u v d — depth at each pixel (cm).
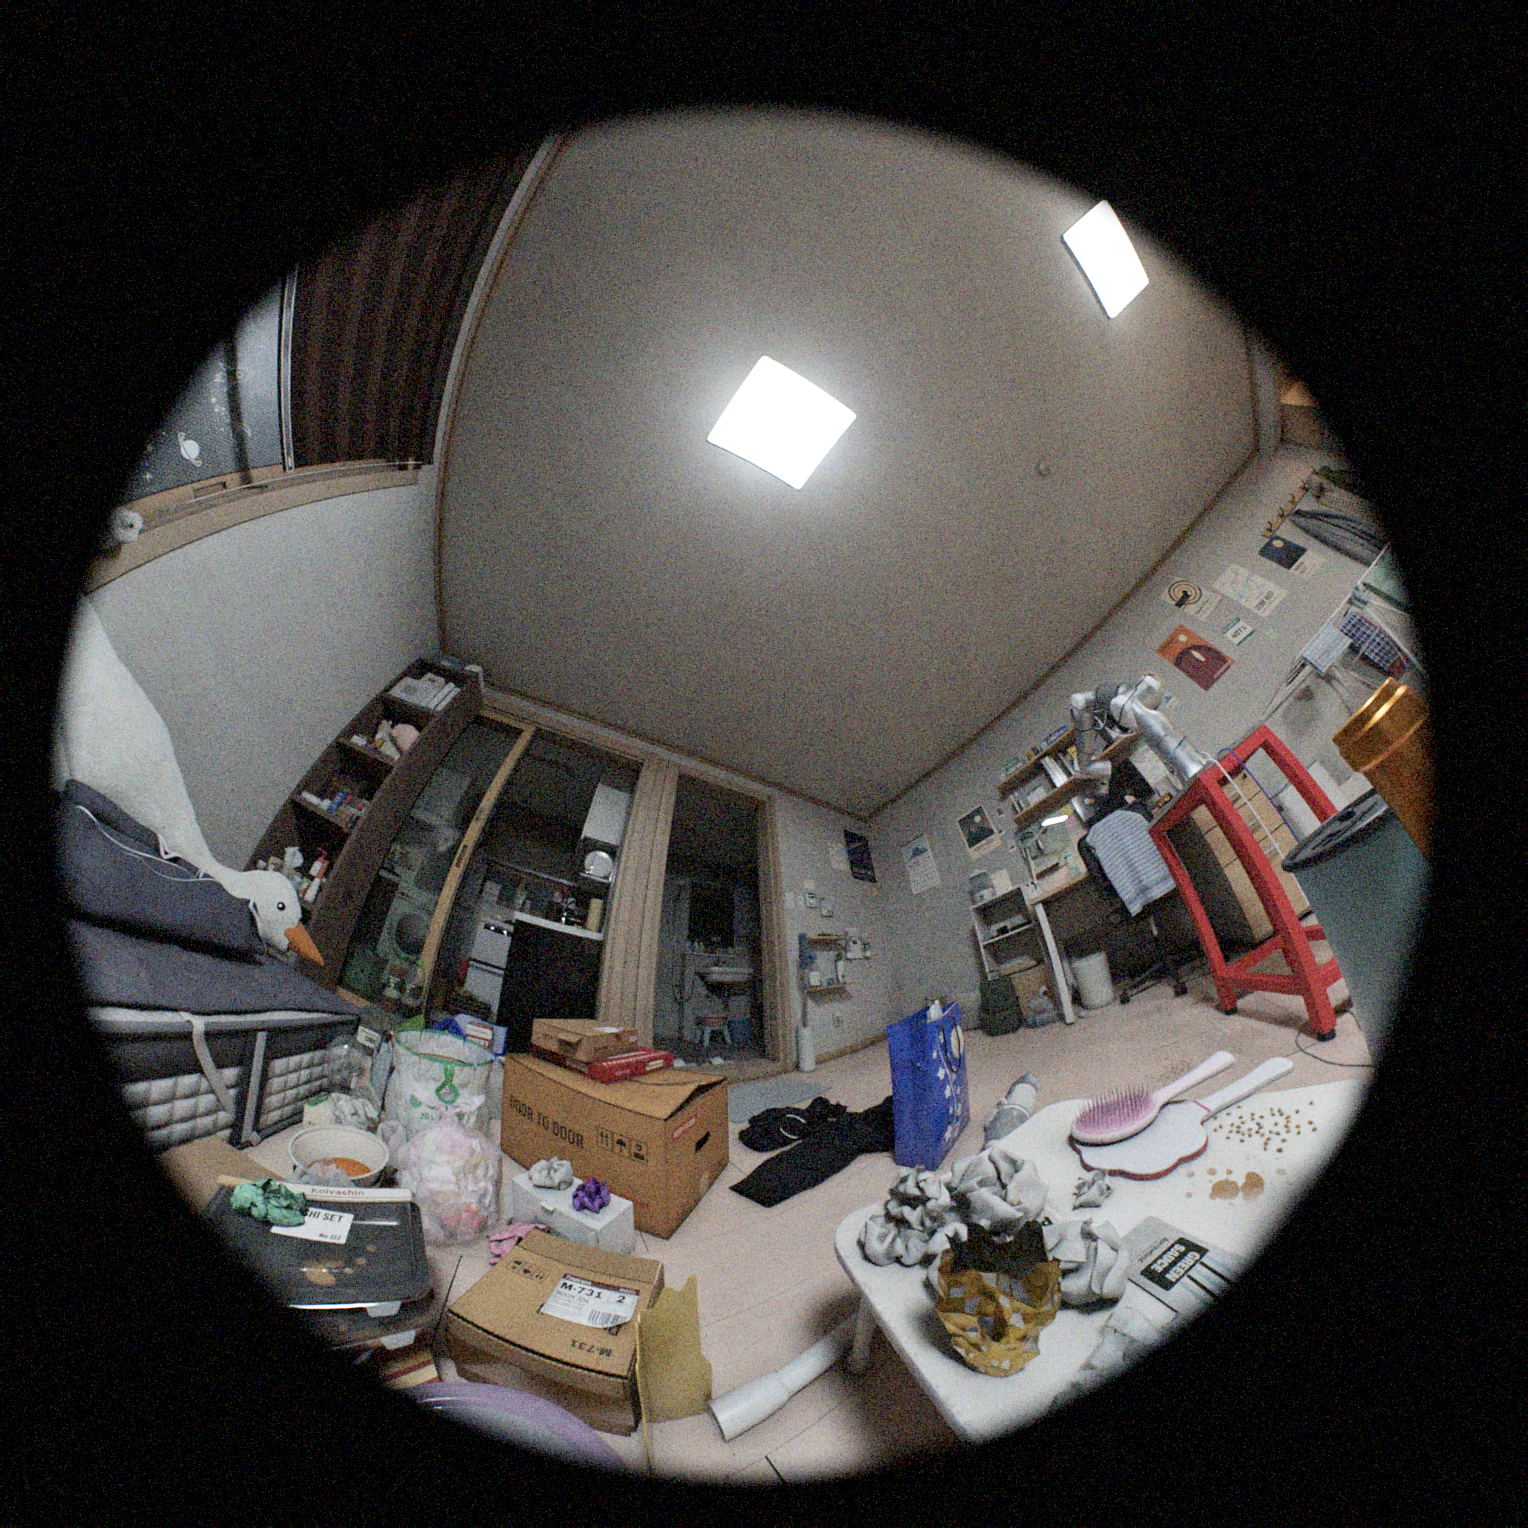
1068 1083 28.0
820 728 217.7
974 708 193.3
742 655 170.1
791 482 85.5
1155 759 72.6
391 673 89.5
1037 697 163.4
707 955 291.7
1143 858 52.3
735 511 101.8
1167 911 50.5
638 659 168.0
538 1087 36.0
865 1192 23.5
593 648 157.9
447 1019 54.5
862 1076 100.2
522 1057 43.4
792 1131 52.0
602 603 135.5
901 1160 30.2
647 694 189.9
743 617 150.0
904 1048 50.4
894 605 138.1
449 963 135.6
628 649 161.7
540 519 89.0
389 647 80.2
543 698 182.2
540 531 94.2
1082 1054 35.5
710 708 202.2
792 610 146.3
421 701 102.4
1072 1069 32.3
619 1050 58.2
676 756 227.9
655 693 189.8
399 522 44.4
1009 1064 57.9
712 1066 120.1
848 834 290.0
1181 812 25.4
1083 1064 30.8
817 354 34.8
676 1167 26.4
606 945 128.1
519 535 92.3
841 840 278.3
